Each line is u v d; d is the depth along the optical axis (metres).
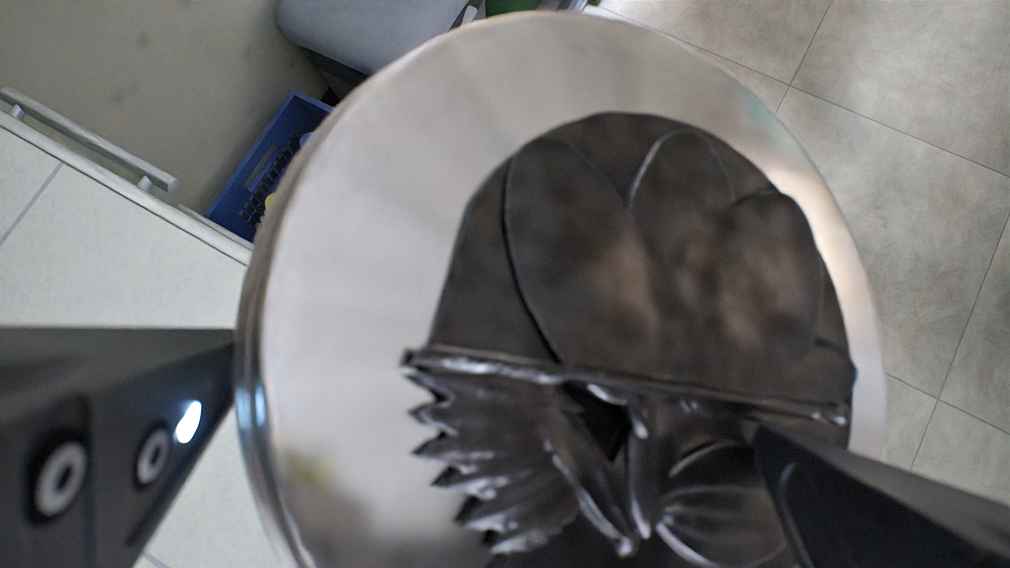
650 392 0.105
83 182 0.340
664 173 0.116
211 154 1.061
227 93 1.029
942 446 1.108
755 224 0.122
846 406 0.121
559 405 0.098
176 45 0.897
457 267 0.098
